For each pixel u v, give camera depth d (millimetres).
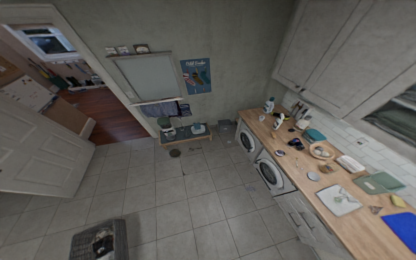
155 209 1706
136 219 1630
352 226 879
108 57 1251
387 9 607
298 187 1077
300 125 1450
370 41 687
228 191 1855
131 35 1212
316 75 993
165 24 1205
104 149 2431
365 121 805
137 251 1418
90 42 1184
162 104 1420
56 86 4156
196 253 1400
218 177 2006
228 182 1948
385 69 663
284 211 1528
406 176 938
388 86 671
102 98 3768
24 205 1765
